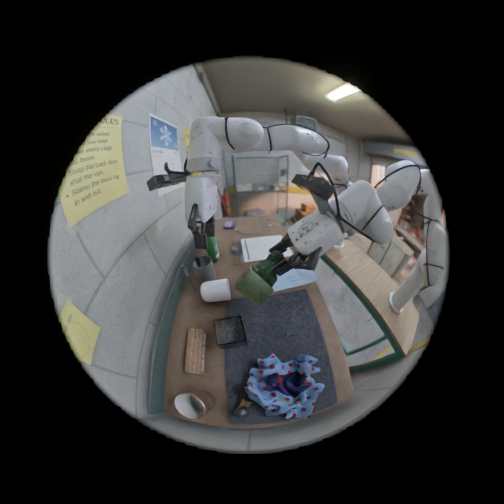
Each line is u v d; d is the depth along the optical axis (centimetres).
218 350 30.0
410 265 133.4
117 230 19.0
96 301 10.4
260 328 35.4
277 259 28.3
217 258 61.3
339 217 18.3
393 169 11.4
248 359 27.3
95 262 11.9
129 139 12.3
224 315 40.2
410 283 17.3
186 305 43.1
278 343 30.7
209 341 32.3
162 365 21.1
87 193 7.0
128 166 17.3
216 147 17.2
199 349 27.1
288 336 32.1
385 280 37.3
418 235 144.2
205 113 65.0
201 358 25.2
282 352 28.2
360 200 16.0
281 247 31.1
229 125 14.0
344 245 63.8
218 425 8.5
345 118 81.1
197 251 71.5
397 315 21.1
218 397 17.1
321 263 185.8
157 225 38.2
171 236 49.0
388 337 18.6
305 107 97.3
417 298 65.7
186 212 22.5
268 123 164.2
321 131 162.7
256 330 34.9
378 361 18.4
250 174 251.6
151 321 28.1
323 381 17.4
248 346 30.7
